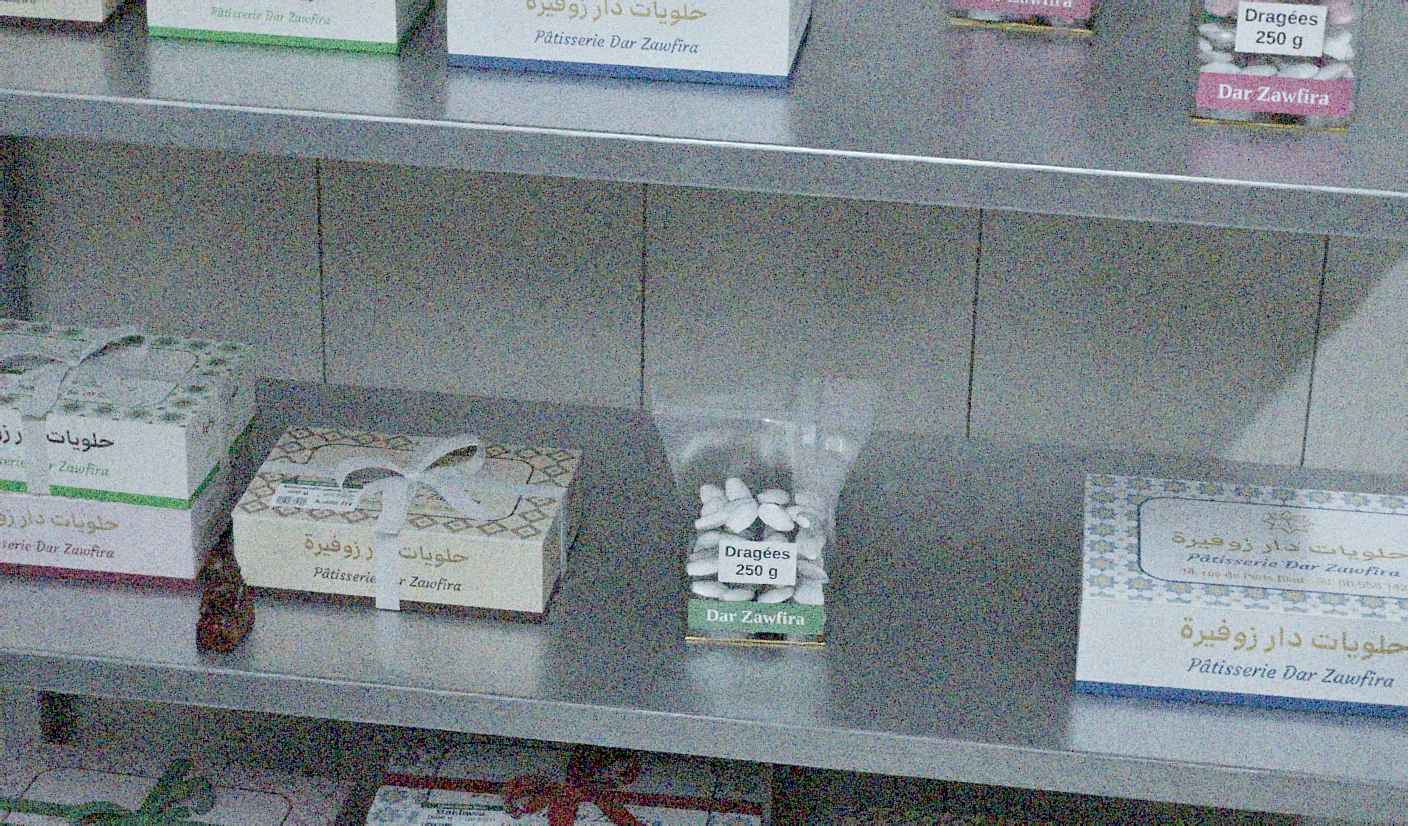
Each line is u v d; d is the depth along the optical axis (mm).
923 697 1976
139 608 2058
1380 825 2423
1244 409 2297
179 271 2383
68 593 2074
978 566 2141
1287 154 1791
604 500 2220
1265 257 2246
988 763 1931
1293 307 2259
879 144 1790
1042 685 1993
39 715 2523
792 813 2500
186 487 2049
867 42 1961
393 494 2072
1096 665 1975
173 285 2389
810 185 1791
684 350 2346
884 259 2291
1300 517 2064
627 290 2333
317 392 2376
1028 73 1913
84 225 2379
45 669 2008
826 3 2034
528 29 1882
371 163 2322
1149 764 1914
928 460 2292
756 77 1874
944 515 2211
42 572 2093
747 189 1799
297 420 2329
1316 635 1948
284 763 2554
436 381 2388
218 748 2557
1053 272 2276
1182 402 2302
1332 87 1813
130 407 2051
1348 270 2241
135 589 2082
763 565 2004
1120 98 1874
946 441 2323
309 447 2146
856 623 2062
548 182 2307
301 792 2305
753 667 2005
